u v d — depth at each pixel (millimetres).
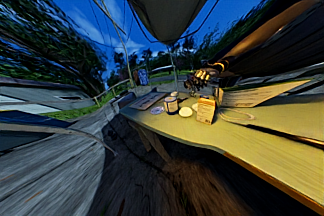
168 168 652
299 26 186
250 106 294
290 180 137
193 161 644
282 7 400
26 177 1085
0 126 468
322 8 184
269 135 190
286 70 293
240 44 195
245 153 155
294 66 277
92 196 635
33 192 887
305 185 137
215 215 448
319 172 149
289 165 150
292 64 258
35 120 2319
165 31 1409
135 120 472
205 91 2681
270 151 163
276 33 179
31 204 807
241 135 187
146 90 4866
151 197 500
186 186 498
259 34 182
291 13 174
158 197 492
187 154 800
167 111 416
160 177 564
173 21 1320
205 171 542
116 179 638
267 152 161
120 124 1831
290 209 496
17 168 1291
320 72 2011
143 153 967
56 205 712
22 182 1043
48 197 787
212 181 508
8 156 1675
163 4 1135
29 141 1967
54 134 2133
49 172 1013
